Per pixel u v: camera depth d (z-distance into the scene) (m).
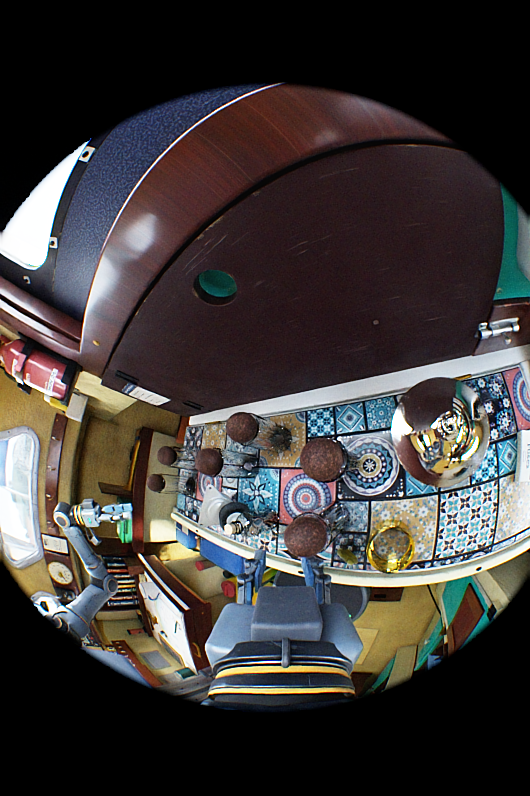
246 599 0.083
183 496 0.436
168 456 0.342
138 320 0.164
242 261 0.114
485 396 0.147
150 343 0.205
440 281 0.096
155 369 0.268
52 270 0.091
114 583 0.261
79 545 0.230
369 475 0.223
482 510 0.102
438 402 0.141
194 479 0.431
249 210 0.077
